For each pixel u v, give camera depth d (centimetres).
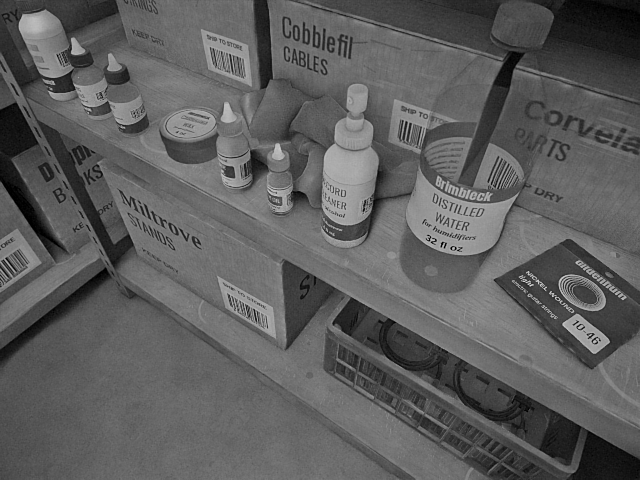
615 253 48.5
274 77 62.3
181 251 84.9
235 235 70.4
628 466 75.2
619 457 76.2
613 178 44.6
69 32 80.7
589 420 39.1
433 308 43.3
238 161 49.7
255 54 62.3
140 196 80.2
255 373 86.7
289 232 49.5
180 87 69.1
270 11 55.7
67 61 62.5
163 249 89.7
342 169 40.3
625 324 41.2
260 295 78.0
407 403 73.1
